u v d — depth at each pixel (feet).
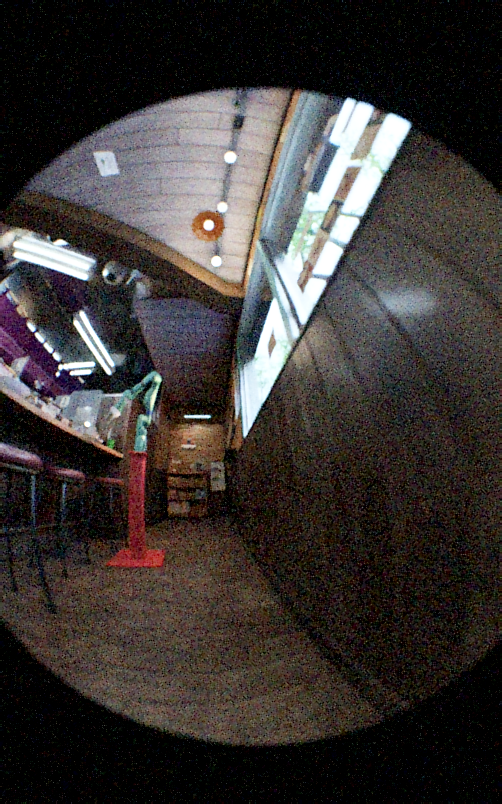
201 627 1.193
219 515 10.618
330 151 0.571
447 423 0.434
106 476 4.753
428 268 0.392
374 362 0.771
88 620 0.776
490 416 0.285
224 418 13.479
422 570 0.406
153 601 1.551
